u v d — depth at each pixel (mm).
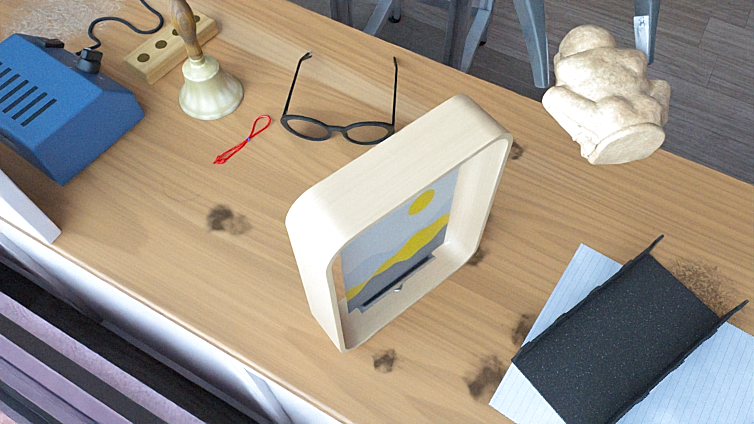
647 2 384
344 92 769
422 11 1911
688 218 669
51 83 668
